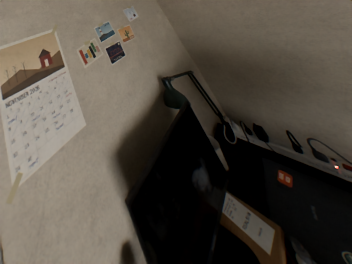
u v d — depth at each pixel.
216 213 0.413
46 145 0.424
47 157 0.414
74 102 0.517
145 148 0.563
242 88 0.806
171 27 1.082
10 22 0.543
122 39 0.774
